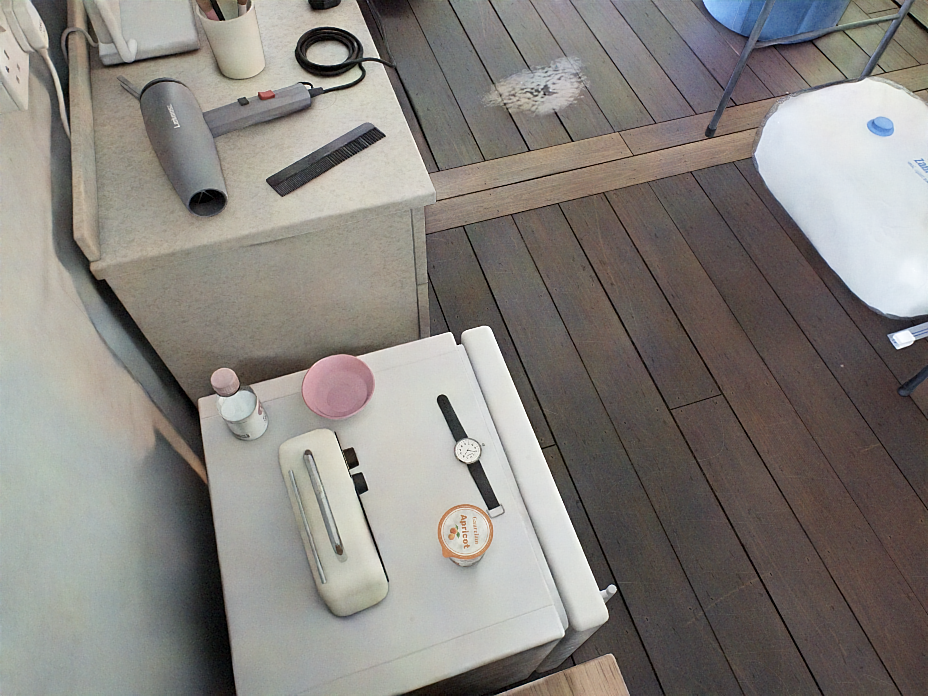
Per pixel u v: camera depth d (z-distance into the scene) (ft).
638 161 6.554
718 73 7.283
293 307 3.346
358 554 2.480
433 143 6.654
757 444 4.993
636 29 7.687
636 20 7.778
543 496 3.043
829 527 4.671
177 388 3.915
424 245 3.279
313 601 2.782
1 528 1.748
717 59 7.413
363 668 2.652
